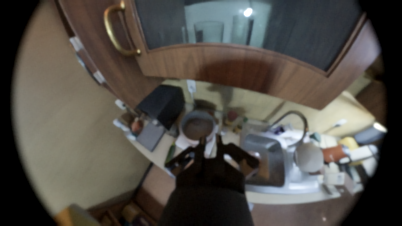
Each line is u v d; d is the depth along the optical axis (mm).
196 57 102
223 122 598
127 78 143
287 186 183
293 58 51
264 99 414
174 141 506
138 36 99
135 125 566
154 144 460
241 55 78
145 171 814
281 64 62
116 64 109
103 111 364
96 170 245
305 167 163
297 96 72
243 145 445
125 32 96
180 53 105
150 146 445
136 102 182
